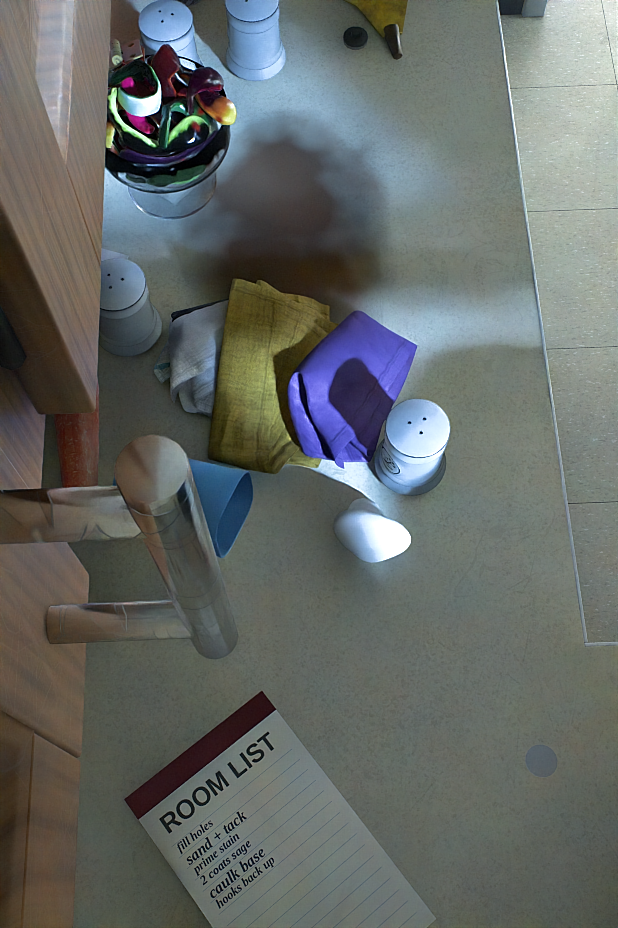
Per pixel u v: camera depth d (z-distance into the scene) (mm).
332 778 791
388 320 941
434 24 1070
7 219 232
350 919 747
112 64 893
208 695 815
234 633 262
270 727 797
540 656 826
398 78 1044
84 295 312
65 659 269
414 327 938
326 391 874
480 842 774
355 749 799
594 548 1811
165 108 871
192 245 971
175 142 880
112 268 869
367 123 1023
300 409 878
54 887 250
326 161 1006
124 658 826
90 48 340
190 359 879
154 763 796
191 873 759
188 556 191
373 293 951
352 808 783
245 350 885
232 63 1037
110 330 893
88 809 784
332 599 844
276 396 892
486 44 1060
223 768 786
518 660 825
